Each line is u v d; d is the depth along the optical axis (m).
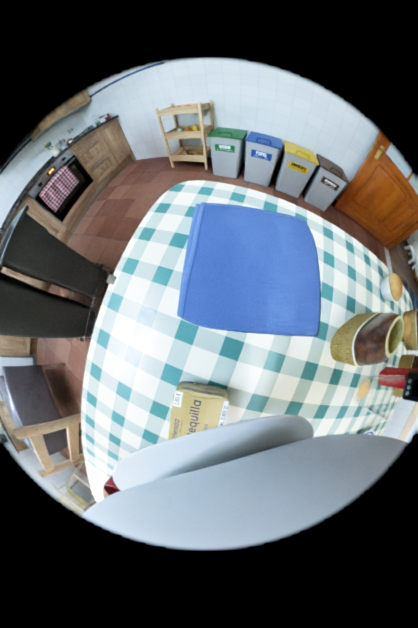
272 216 0.210
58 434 0.448
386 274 0.178
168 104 0.530
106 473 0.143
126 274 0.215
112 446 0.163
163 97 0.415
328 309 0.183
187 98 0.457
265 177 1.013
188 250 0.209
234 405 0.171
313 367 0.170
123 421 0.174
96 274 0.811
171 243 0.218
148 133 0.952
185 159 1.124
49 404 0.553
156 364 0.188
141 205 1.175
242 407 0.170
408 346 0.121
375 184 0.418
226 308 0.190
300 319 0.178
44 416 0.435
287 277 0.190
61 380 0.932
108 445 0.163
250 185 1.133
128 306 0.206
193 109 0.501
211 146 0.840
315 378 0.167
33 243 0.315
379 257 0.908
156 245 0.220
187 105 0.503
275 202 0.222
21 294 0.309
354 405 0.143
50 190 0.575
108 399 0.182
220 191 0.233
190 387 0.158
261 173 0.985
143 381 0.185
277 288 0.190
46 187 0.513
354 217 0.958
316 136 0.499
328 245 0.200
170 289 0.205
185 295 0.196
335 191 0.743
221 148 0.841
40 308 0.432
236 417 0.167
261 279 0.194
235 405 0.171
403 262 0.845
